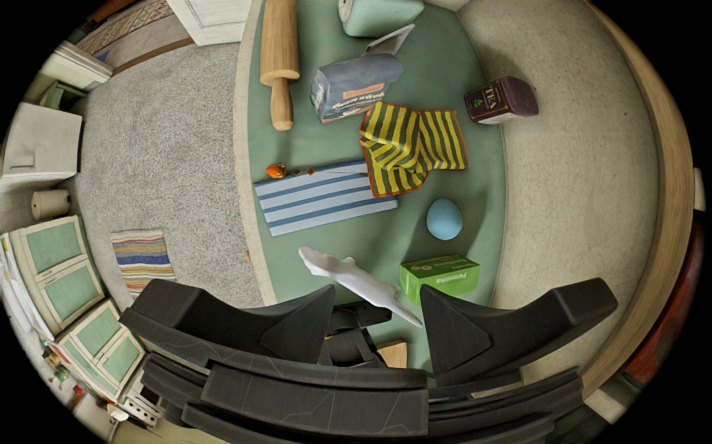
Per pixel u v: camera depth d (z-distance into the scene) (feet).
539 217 1.045
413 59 0.963
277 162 0.984
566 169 0.781
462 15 0.861
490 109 0.912
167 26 1.944
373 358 0.717
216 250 3.702
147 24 1.600
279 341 0.203
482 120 1.045
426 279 1.013
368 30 0.768
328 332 1.000
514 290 1.269
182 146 3.138
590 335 0.539
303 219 1.061
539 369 0.822
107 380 1.431
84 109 1.969
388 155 1.044
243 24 2.128
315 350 0.319
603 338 0.436
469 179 1.198
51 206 1.745
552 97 0.679
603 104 0.379
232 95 3.106
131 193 3.051
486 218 1.286
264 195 0.997
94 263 2.992
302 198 1.037
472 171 1.191
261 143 0.947
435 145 1.095
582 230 0.730
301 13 0.751
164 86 2.655
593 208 0.646
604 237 0.582
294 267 1.113
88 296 2.374
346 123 1.000
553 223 0.938
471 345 0.175
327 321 0.398
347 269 0.435
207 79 2.878
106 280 3.173
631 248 0.404
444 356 0.246
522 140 1.044
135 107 2.587
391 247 1.191
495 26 0.690
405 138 0.954
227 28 2.140
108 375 1.583
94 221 2.862
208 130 3.186
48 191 1.630
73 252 2.221
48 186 1.802
